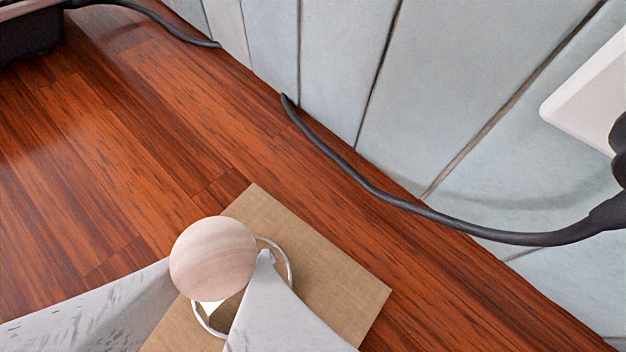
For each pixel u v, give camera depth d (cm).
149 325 9.6
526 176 14.2
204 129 24.2
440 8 12.1
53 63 27.3
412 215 21.1
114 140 23.1
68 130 23.4
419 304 18.0
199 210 20.4
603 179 11.8
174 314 16.6
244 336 7.3
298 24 19.0
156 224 19.7
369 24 15.0
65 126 23.5
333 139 24.4
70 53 28.1
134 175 21.6
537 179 13.8
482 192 16.7
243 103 26.0
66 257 18.2
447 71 13.5
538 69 11.2
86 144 22.8
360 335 16.6
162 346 15.8
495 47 11.5
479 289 18.7
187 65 28.2
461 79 13.3
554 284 17.3
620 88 8.9
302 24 18.8
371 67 16.8
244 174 22.1
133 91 26.0
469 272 19.2
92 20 31.0
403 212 21.2
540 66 11.1
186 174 21.9
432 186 20.0
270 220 19.9
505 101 12.6
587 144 10.6
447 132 15.8
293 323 7.8
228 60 28.9
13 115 23.8
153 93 26.0
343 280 18.1
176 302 16.9
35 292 17.1
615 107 9.3
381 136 20.0
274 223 19.8
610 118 9.5
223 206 20.7
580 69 9.7
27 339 6.9
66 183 20.9
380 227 20.5
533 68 11.0
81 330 7.3
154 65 27.9
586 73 9.3
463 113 14.3
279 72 24.3
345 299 17.5
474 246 20.2
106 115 24.4
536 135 12.6
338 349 6.9
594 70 9.1
